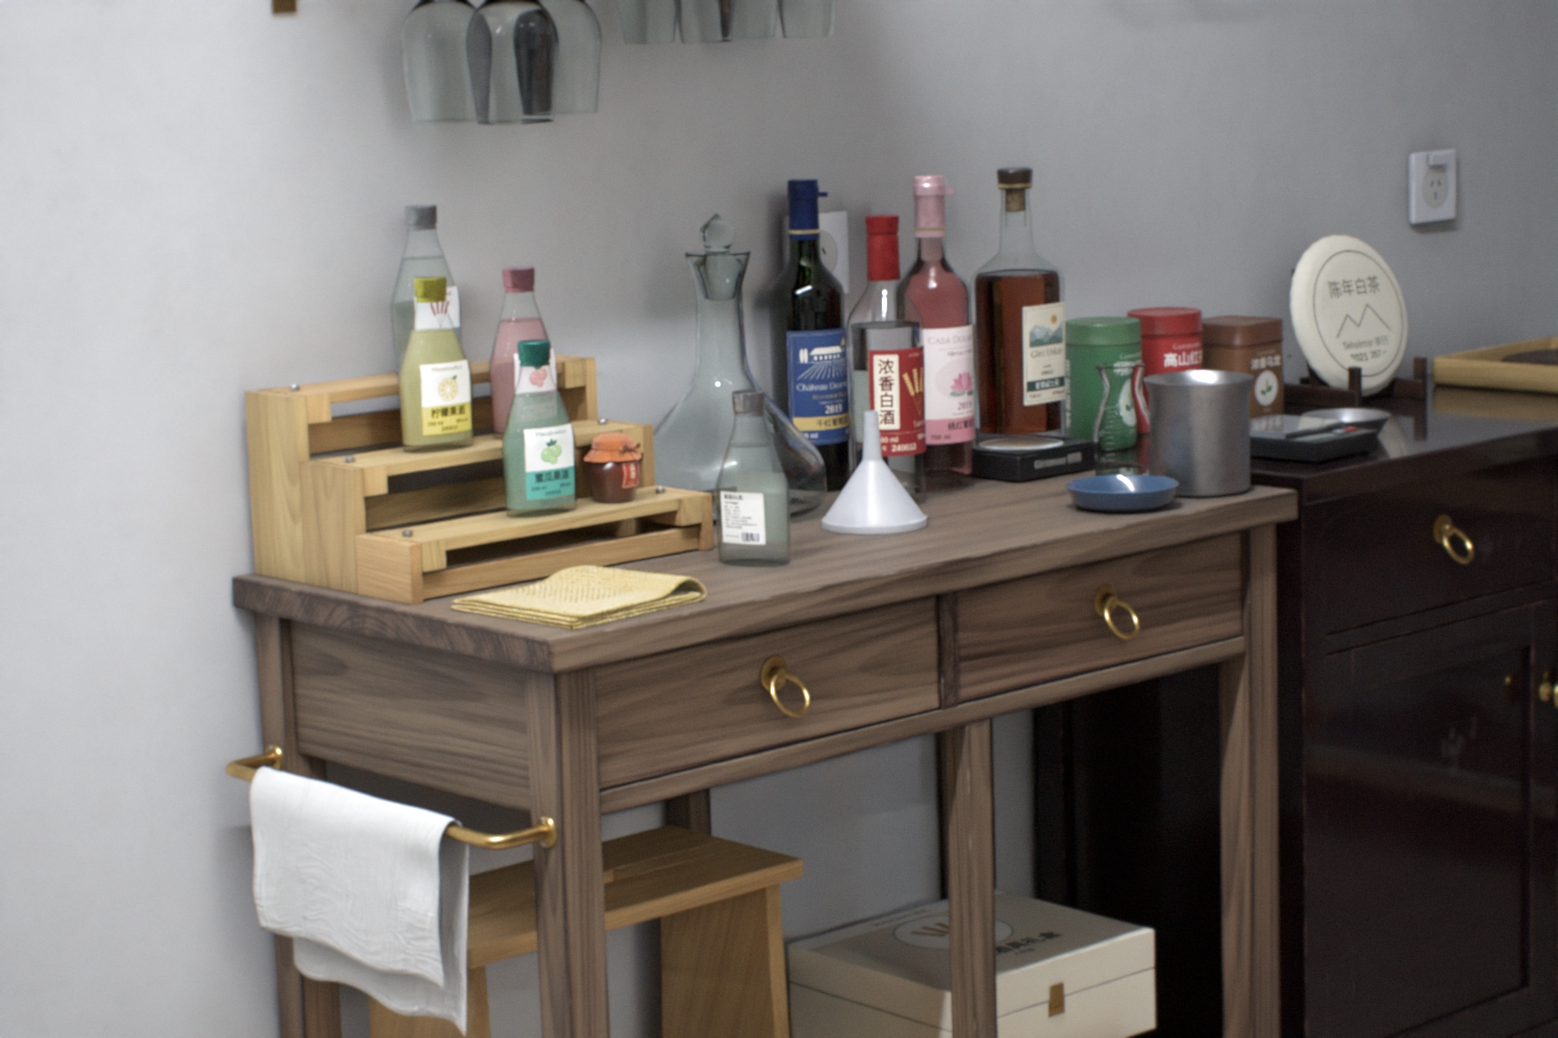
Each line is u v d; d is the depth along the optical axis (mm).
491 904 2944
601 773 2649
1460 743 3510
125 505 2827
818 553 2912
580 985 2647
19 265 2737
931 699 2891
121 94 2785
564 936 2635
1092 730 3540
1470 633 3489
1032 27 3505
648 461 2990
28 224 2739
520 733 2657
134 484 2831
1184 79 3673
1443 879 3514
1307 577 3290
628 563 2895
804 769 3390
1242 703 3180
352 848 2726
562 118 3099
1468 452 3422
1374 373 3751
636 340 3186
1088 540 2973
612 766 2656
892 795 3479
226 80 2852
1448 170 3993
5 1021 2799
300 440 2830
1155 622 3079
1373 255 3781
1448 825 3510
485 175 3047
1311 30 3810
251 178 2879
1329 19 3830
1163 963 3509
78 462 2793
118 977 2869
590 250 3137
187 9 2820
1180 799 3459
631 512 2886
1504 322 4113
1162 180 3665
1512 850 3593
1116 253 3627
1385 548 3378
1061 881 3590
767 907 3064
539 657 2585
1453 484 3444
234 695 2920
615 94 3139
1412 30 3934
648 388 3202
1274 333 3632
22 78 2722
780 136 3283
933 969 3108
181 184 2833
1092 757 3545
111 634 2831
